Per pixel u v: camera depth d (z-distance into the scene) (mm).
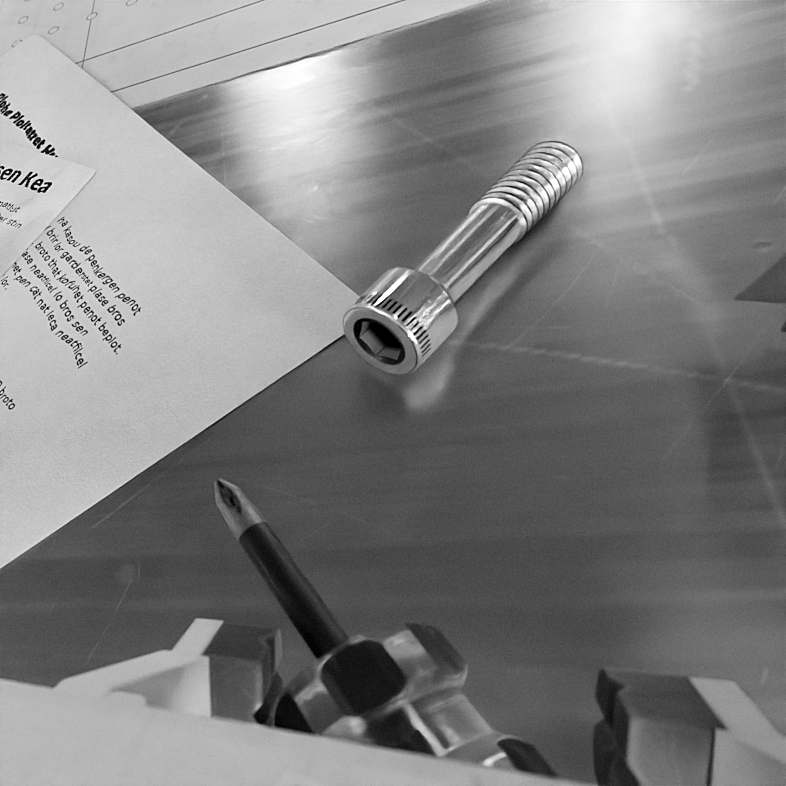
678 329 136
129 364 184
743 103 154
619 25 177
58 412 185
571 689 115
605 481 128
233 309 180
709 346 132
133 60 253
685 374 131
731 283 136
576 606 120
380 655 102
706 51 164
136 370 182
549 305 148
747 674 107
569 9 186
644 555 120
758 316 131
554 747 112
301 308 172
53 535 168
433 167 178
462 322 154
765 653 108
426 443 144
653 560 119
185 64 239
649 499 124
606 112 166
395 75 199
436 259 148
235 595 144
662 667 112
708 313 135
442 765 66
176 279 192
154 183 215
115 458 171
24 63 281
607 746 98
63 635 154
